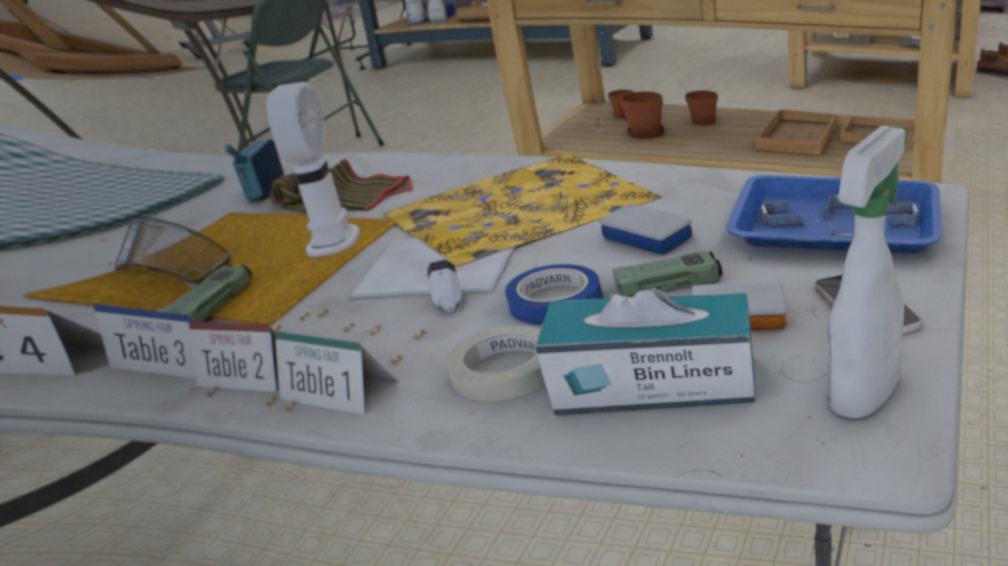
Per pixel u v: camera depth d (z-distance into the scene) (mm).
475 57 4695
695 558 1599
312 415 785
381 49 4550
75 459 1780
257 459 1798
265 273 1020
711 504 731
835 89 4186
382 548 1599
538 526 1662
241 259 1055
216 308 939
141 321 825
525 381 812
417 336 900
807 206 1205
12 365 830
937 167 2556
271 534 1610
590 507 1708
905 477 730
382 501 1707
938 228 1091
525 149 2698
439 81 4297
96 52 4801
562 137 2819
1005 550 1631
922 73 2386
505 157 1352
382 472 763
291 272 1020
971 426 1955
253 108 4111
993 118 3853
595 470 732
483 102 3954
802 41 4040
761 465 740
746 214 1135
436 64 4605
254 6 2827
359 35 5477
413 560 1578
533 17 2417
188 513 1644
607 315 774
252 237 1112
